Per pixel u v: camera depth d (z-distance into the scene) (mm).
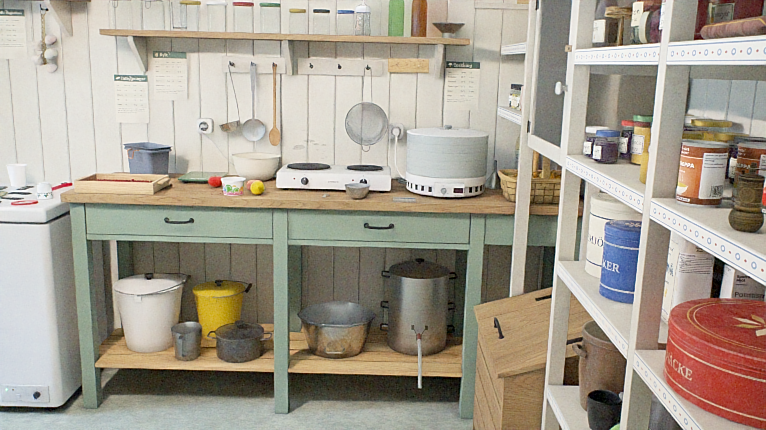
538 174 2795
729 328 1168
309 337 2931
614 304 1621
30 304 2694
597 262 1818
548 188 2669
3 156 3169
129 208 2689
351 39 2867
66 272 2807
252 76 3041
